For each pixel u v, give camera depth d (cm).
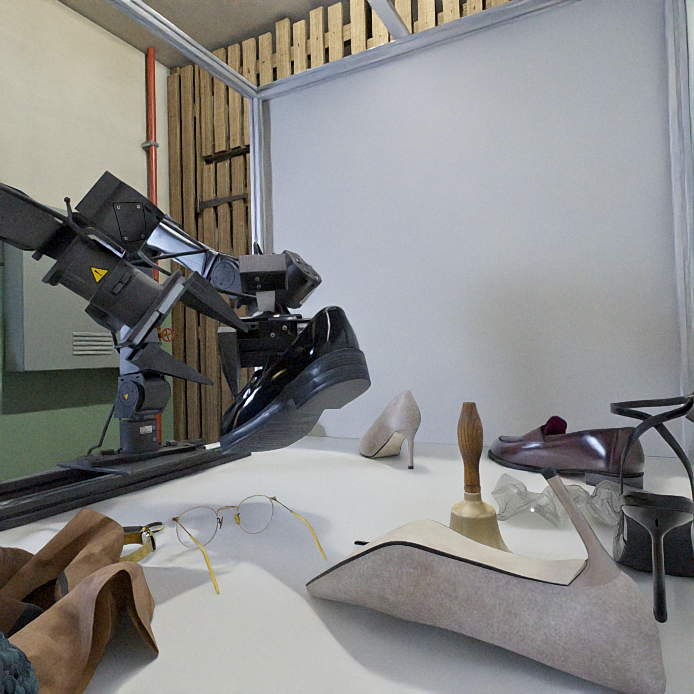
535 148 105.2
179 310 268.0
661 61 94.9
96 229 53.5
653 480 78.0
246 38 251.1
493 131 109.3
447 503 69.0
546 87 104.3
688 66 90.2
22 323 191.5
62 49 222.3
